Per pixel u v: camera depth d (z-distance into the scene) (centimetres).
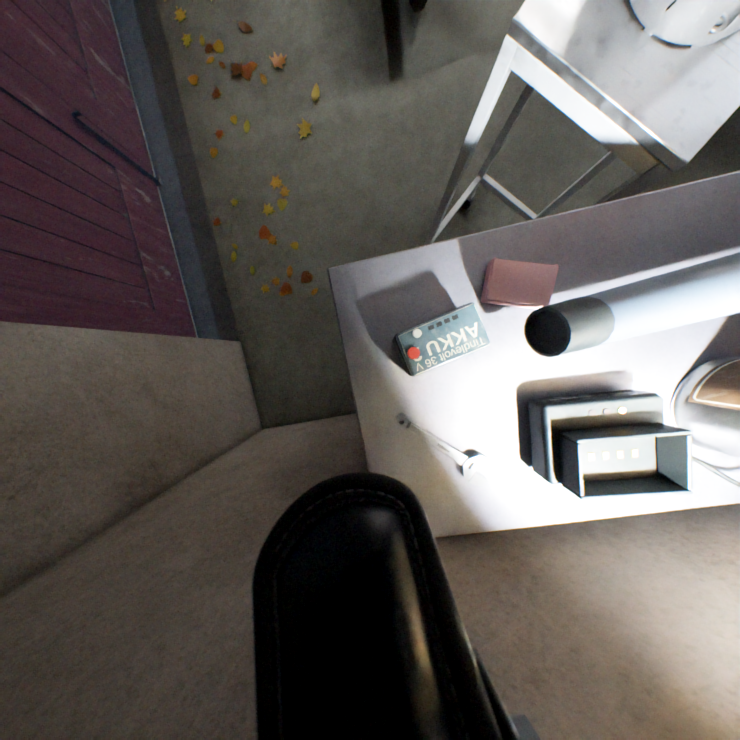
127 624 31.5
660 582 24.6
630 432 25.0
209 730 20.3
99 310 85.0
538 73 33.8
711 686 17.5
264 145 115.5
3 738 22.4
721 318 29.2
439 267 31.1
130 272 99.6
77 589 39.4
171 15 112.3
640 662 19.4
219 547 42.9
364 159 112.7
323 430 105.8
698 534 28.7
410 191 112.7
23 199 71.4
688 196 28.0
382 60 107.5
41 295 70.8
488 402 32.5
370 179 113.5
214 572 37.4
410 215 113.9
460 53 104.8
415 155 110.8
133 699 23.4
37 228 73.5
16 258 67.6
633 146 33.6
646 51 30.4
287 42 109.7
